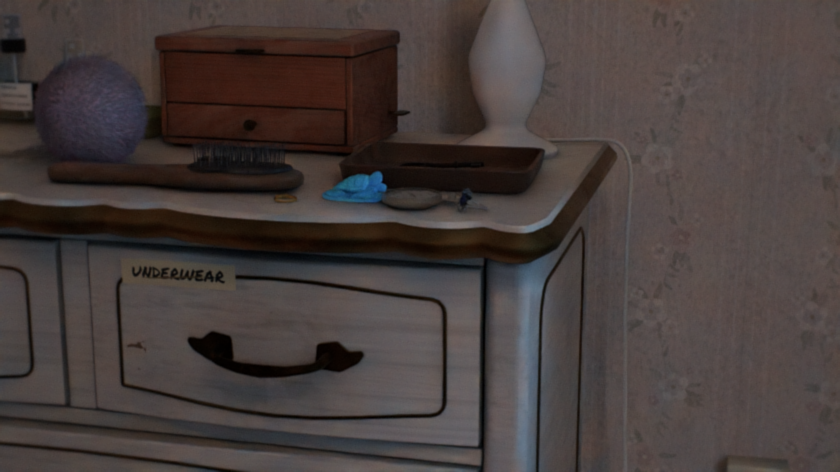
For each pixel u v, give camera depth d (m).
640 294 1.529
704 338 1.526
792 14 1.425
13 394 1.210
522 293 1.073
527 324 1.082
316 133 1.326
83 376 1.197
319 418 1.128
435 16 1.504
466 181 1.146
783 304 1.498
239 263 1.116
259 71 1.332
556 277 1.238
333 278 1.098
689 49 1.455
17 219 1.131
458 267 1.083
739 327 1.514
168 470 1.179
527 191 1.161
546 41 1.485
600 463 1.586
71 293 1.181
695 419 1.550
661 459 1.569
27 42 1.611
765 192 1.474
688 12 1.447
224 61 1.341
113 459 1.191
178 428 1.185
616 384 1.559
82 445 1.195
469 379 1.099
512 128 1.323
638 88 1.476
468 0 1.492
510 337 1.082
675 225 1.503
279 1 1.536
